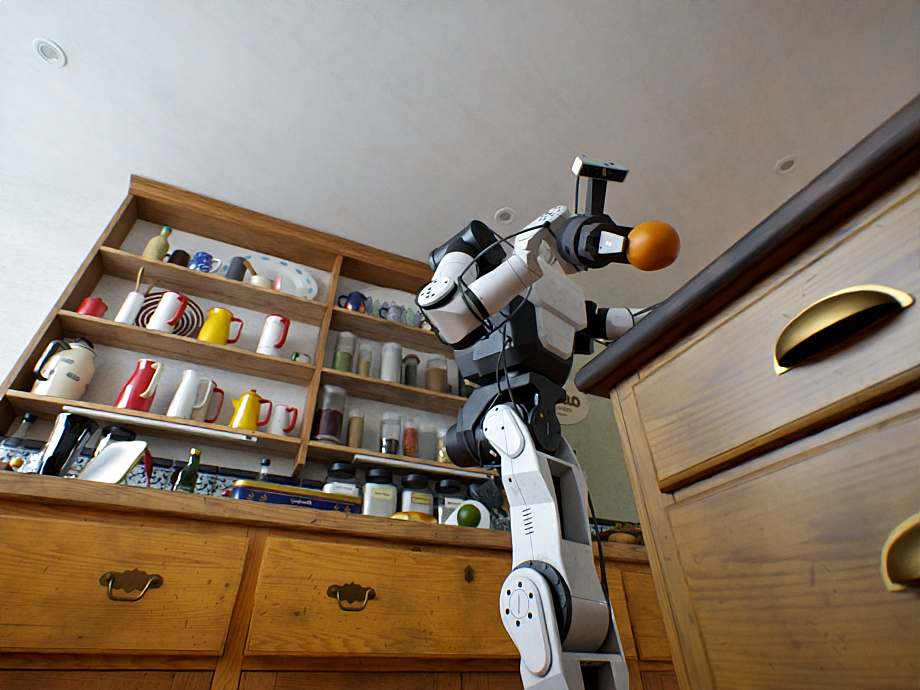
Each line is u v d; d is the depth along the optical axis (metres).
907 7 1.561
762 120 1.873
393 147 1.960
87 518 0.994
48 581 0.895
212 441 1.721
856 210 0.382
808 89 1.776
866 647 0.298
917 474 0.297
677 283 2.633
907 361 0.316
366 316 2.209
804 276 0.394
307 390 2.048
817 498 0.344
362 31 1.608
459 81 1.747
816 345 0.370
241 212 2.186
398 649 1.048
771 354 0.404
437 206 2.203
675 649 0.431
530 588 0.774
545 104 1.819
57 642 0.854
